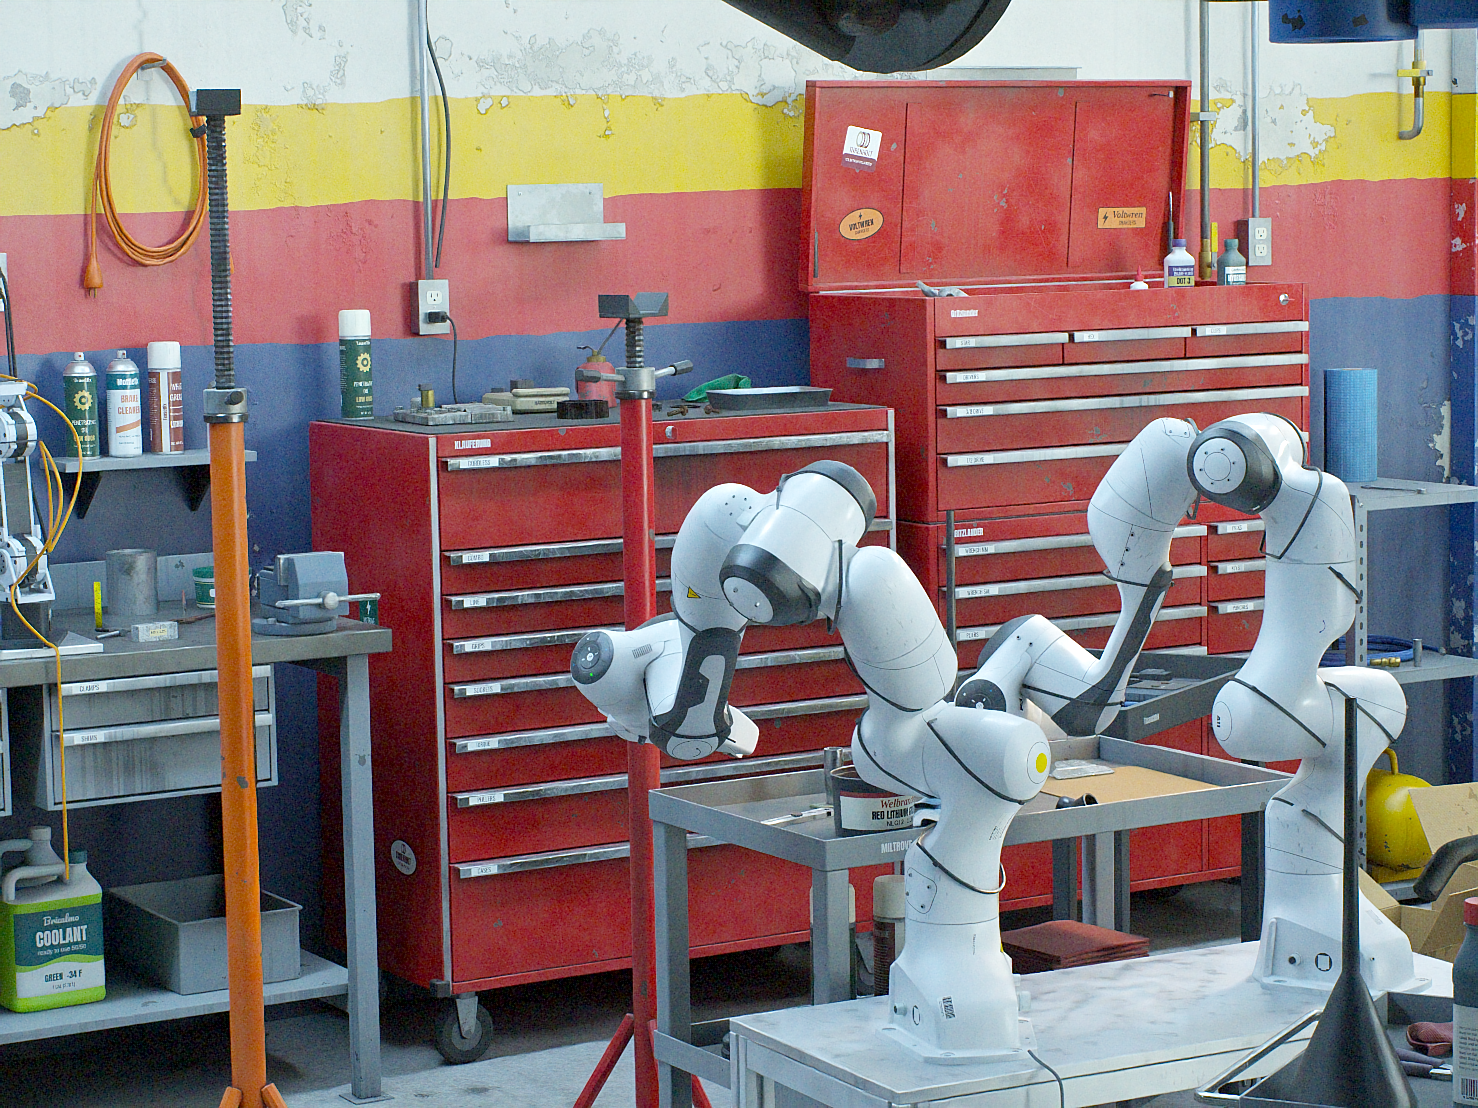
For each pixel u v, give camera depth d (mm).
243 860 4812
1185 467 4289
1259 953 4311
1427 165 8591
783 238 7648
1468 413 8639
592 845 7447
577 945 6839
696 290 7545
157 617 6671
